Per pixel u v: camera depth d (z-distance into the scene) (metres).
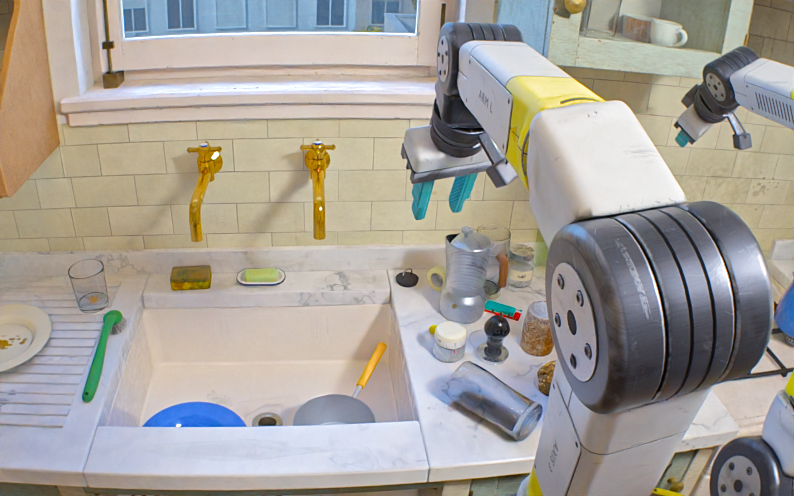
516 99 0.418
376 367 1.477
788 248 1.604
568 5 0.894
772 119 0.721
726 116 0.880
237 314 1.390
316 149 1.230
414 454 0.988
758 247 0.283
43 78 1.122
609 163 0.341
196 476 0.920
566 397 0.382
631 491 0.409
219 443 0.981
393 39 1.284
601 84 1.318
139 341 1.302
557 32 0.944
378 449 0.994
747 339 0.280
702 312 0.274
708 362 0.282
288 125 1.288
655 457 0.375
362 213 1.413
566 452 0.395
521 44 0.528
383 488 1.039
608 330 0.276
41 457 0.908
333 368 1.465
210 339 1.417
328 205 1.393
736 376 0.302
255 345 1.440
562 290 0.329
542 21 0.971
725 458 0.684
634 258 0.281
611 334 0.275
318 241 1.436
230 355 1.446
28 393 1.031
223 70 1.310
